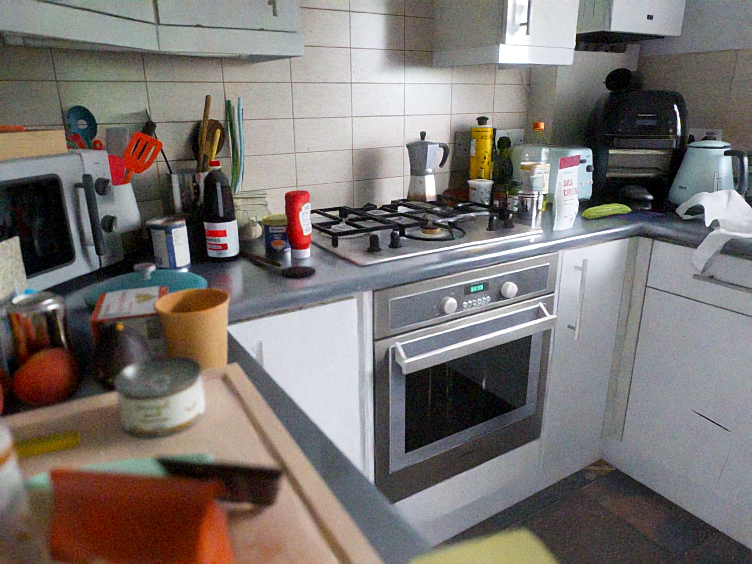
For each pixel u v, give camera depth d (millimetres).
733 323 1495
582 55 2016
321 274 1177
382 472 1363
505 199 1770
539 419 1659
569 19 1674
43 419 594
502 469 1632
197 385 573
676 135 1814
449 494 1531
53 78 1292
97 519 324
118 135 1346
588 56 2034
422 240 1396
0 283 880
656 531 1686
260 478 315
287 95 1600
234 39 1182
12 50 1237
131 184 1355
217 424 577
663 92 1822
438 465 1469
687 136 1838
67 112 1324
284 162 1650
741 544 1635
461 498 1565
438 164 1958
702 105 2032
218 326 733
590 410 1804
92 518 325
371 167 1815
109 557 313
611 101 1865
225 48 1177
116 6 980
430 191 1737
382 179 1850
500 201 1767
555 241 1455
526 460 1686
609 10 1774
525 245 1402
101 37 953
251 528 436
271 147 1616
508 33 1565
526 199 1649
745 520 1613
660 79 2146
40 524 443
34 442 527
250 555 411
